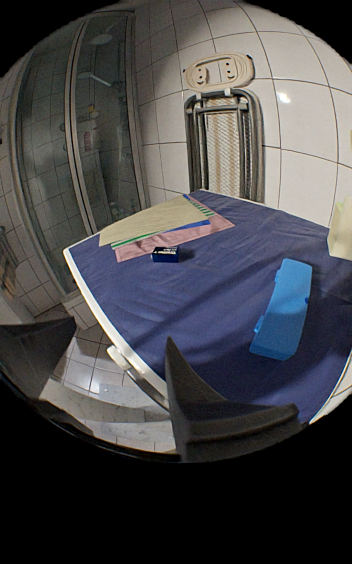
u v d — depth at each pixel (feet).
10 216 2.533
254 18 0.515
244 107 1.440
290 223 1.315
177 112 2.283
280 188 1.750
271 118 1.442
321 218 1.478
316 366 0.352
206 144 2.161
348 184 1.087
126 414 1.134
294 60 0.779
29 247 3.081
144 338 0.637
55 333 0.222
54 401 0.376
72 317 0.290
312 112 1.057
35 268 3.282
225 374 0.463
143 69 2.235
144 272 1.007
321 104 0.920
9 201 2.428
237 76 1.347
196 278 0.933
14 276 2.236
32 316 3.168
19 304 2.698
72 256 1.181
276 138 1.523
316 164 1.309
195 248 1.168
